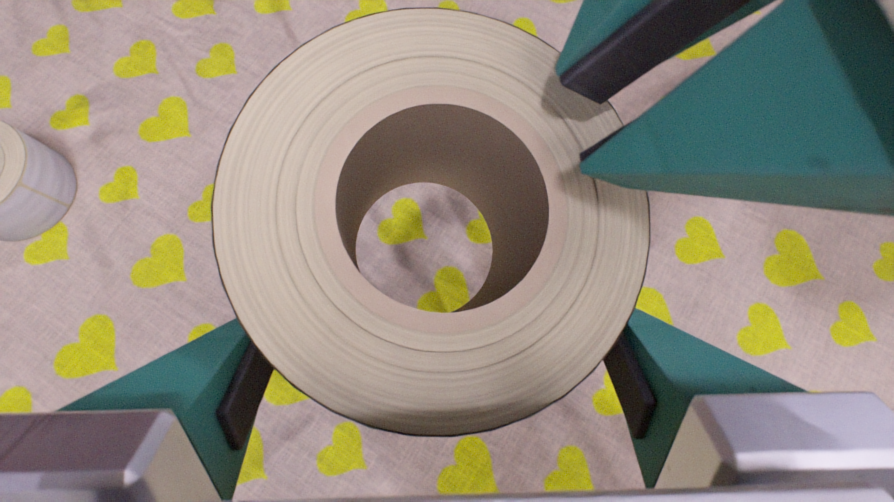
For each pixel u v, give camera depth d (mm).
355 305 80
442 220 377
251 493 319
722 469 60
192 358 84
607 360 99
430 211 379
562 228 87
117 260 362
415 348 80
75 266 360
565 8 437
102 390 76
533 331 84
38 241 364
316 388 77
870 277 372
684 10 63
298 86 85
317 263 80
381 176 117
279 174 82
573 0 440
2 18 420
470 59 91
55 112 395
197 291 357
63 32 417
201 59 413
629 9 64
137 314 351
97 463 59
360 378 78
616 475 328
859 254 377
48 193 350
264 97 84
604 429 336
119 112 397
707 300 364
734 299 365
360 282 80
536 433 334
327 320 79
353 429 332
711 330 358
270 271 79
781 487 51
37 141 358
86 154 385
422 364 80
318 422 333
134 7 426
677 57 425
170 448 65
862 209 53
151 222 371
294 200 82
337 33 88
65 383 336
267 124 83
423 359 80
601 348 85
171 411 67
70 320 348
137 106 399
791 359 353
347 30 89
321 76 86
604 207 89
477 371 81
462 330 81
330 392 77
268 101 84
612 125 93
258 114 84
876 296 368
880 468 59
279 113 84
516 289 84
